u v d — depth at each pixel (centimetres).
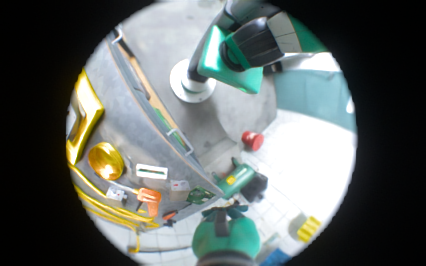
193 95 79.6
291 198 59.4
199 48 30.7
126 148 10.6
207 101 93.1
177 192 15.5
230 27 14.3
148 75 56.1
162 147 13.8
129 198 13.4
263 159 121.3
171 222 20.9
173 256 19.2
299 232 22.6
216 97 95.6
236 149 105.8
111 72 5.3
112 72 5.4
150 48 43.9
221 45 18.1
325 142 68.0
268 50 10.7
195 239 6.0
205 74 24.6
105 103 6.6
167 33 42.1
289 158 97.0
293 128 129.0
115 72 5.7
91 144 6.4
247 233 5.7
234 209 12.2
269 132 156.4
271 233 42.3
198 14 38.1
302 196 52.2
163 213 20.9
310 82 65.8
